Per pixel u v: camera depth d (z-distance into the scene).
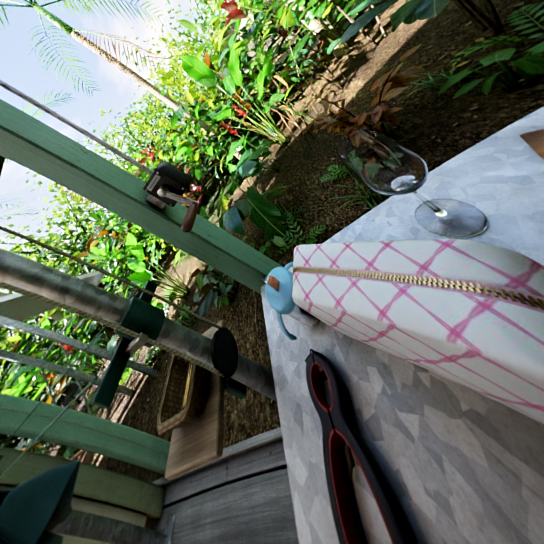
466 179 0.312
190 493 1.248
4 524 0.638
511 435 0.203
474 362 0.157
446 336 0.162
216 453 0.362
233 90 3.305
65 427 1.281
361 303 0.212
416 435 0.235
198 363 0.378
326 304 0.241
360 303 0.213
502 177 0.287
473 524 0.202
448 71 1.423
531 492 0.191
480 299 0.159
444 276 0.178
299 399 0.330
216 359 0.399
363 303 0.210
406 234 0.329
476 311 0.157
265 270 0.582
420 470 0.226
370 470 0.234
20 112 0.477
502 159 0.298
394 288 0.198
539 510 0.188
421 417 0.236
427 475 0.222
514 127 0.310
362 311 0.209
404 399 0.249
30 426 1.229
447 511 0.211
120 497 1.298
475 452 0.210
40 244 0.369
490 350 0.147
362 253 0.238
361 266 0.232
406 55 1.265
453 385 0.231
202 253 0.541
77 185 0.468
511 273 0.161
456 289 0.170
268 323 0.451
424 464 0.226
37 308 2.753
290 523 0.859
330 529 0.257
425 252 0.194
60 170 0.453
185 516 1.216
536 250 0.237
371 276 0.220
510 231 0.255
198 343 0.415
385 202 0.386
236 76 2.609
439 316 0.168
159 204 0.501
